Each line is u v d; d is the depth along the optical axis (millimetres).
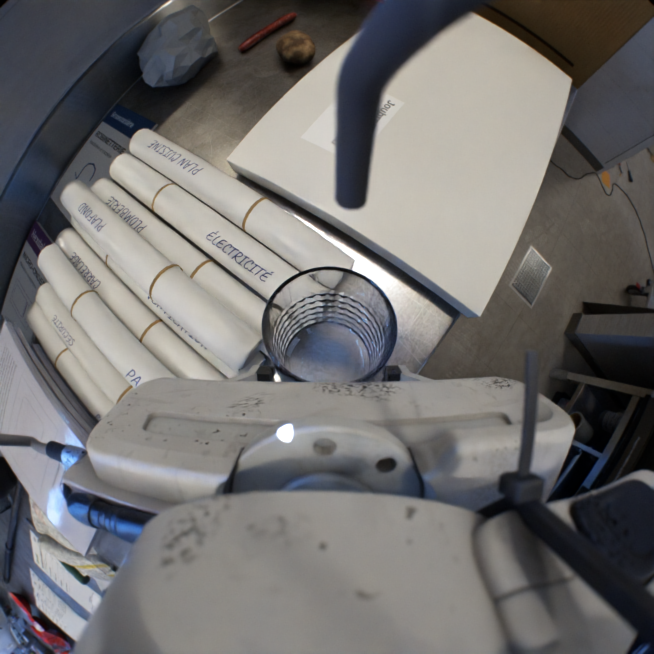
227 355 248
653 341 634
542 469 69
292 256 286
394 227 276
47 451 81
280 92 316
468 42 264
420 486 79
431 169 274
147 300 286
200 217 280
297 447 75
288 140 276
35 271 322
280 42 276
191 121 319
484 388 123
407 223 276
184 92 318
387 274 320
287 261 301
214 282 282
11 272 322
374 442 75
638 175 1146
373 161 275
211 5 278
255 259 280
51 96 203
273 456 76
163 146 277
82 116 278
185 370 285
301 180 277
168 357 284
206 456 78
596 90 704
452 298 283
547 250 1192
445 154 273
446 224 275
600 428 869
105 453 72
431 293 320
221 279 286
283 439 75
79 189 251
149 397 114
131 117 316
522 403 102
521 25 273
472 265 276
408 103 271
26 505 348
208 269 286
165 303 249
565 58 273
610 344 914
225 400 116
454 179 273
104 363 296
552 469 70
